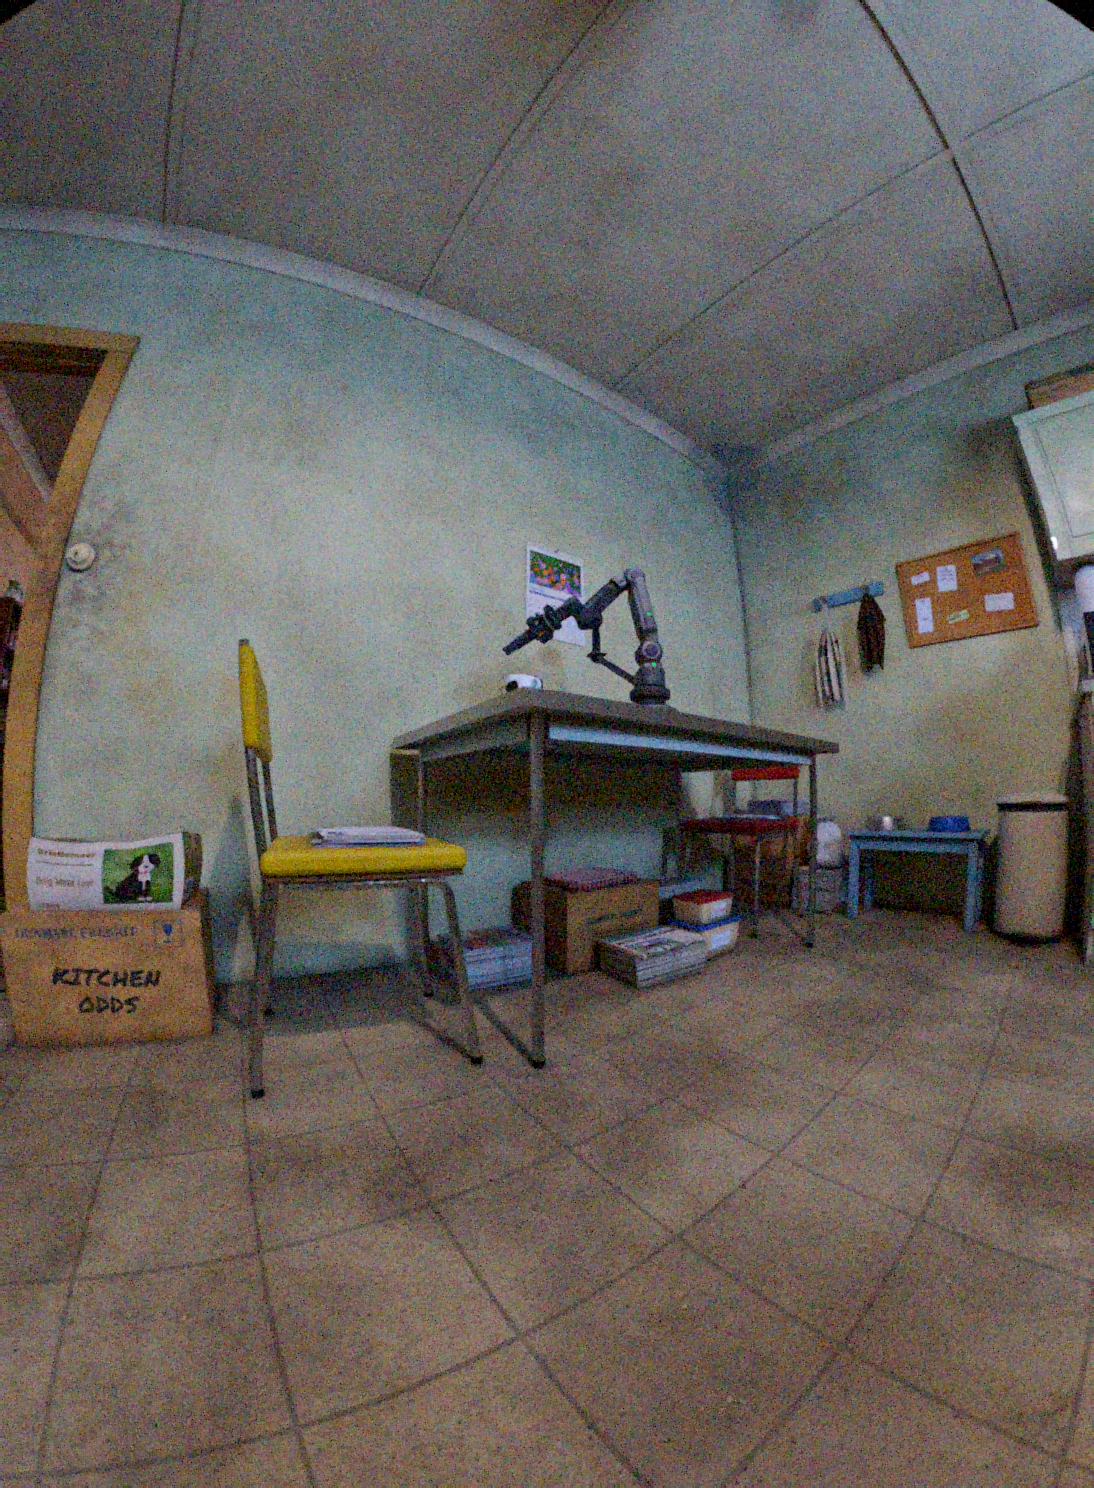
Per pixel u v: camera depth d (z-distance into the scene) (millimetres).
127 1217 363
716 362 1851
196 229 953
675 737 1137
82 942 745
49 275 735
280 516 1317
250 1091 696
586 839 1972
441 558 1642
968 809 1706
